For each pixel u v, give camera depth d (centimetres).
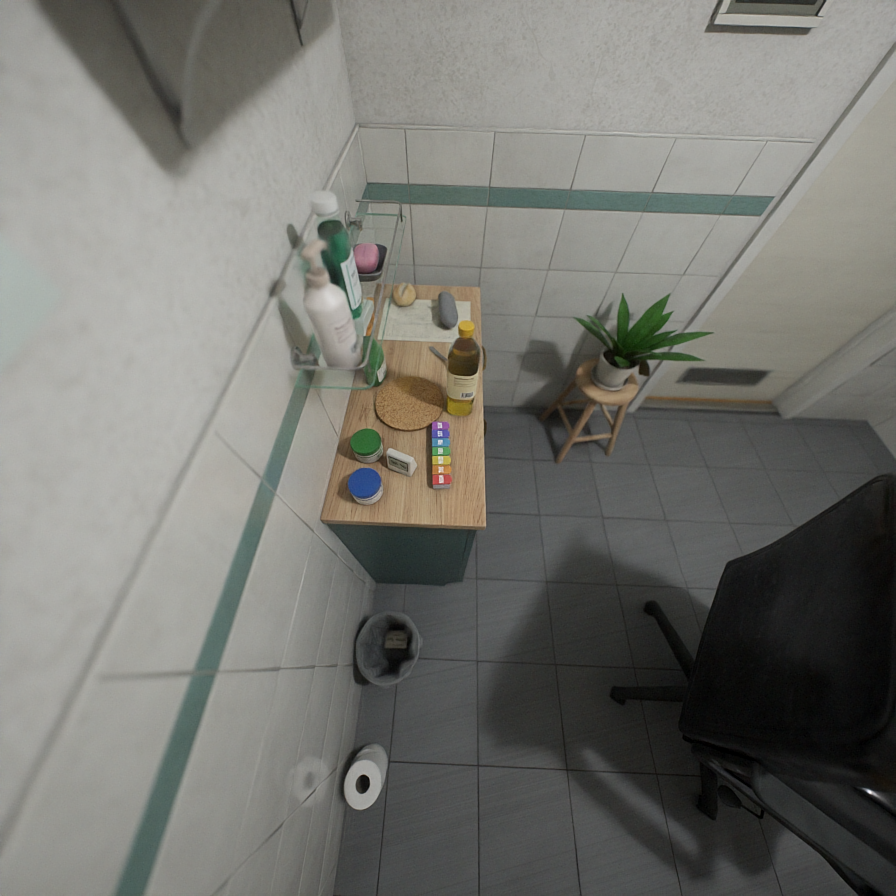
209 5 28.9
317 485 75.9
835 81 85.7
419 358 105.0
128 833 32.3
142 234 32.3
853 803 74.0
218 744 45.1
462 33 81.4
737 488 172.5
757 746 60.1
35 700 25.3
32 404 24.4
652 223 113.7
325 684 86.5
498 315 146.2
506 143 97.6
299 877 74.6
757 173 101.3
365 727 121.2
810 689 53.4
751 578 88.5
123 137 30.2
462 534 85.5
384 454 87.0
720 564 152.7
